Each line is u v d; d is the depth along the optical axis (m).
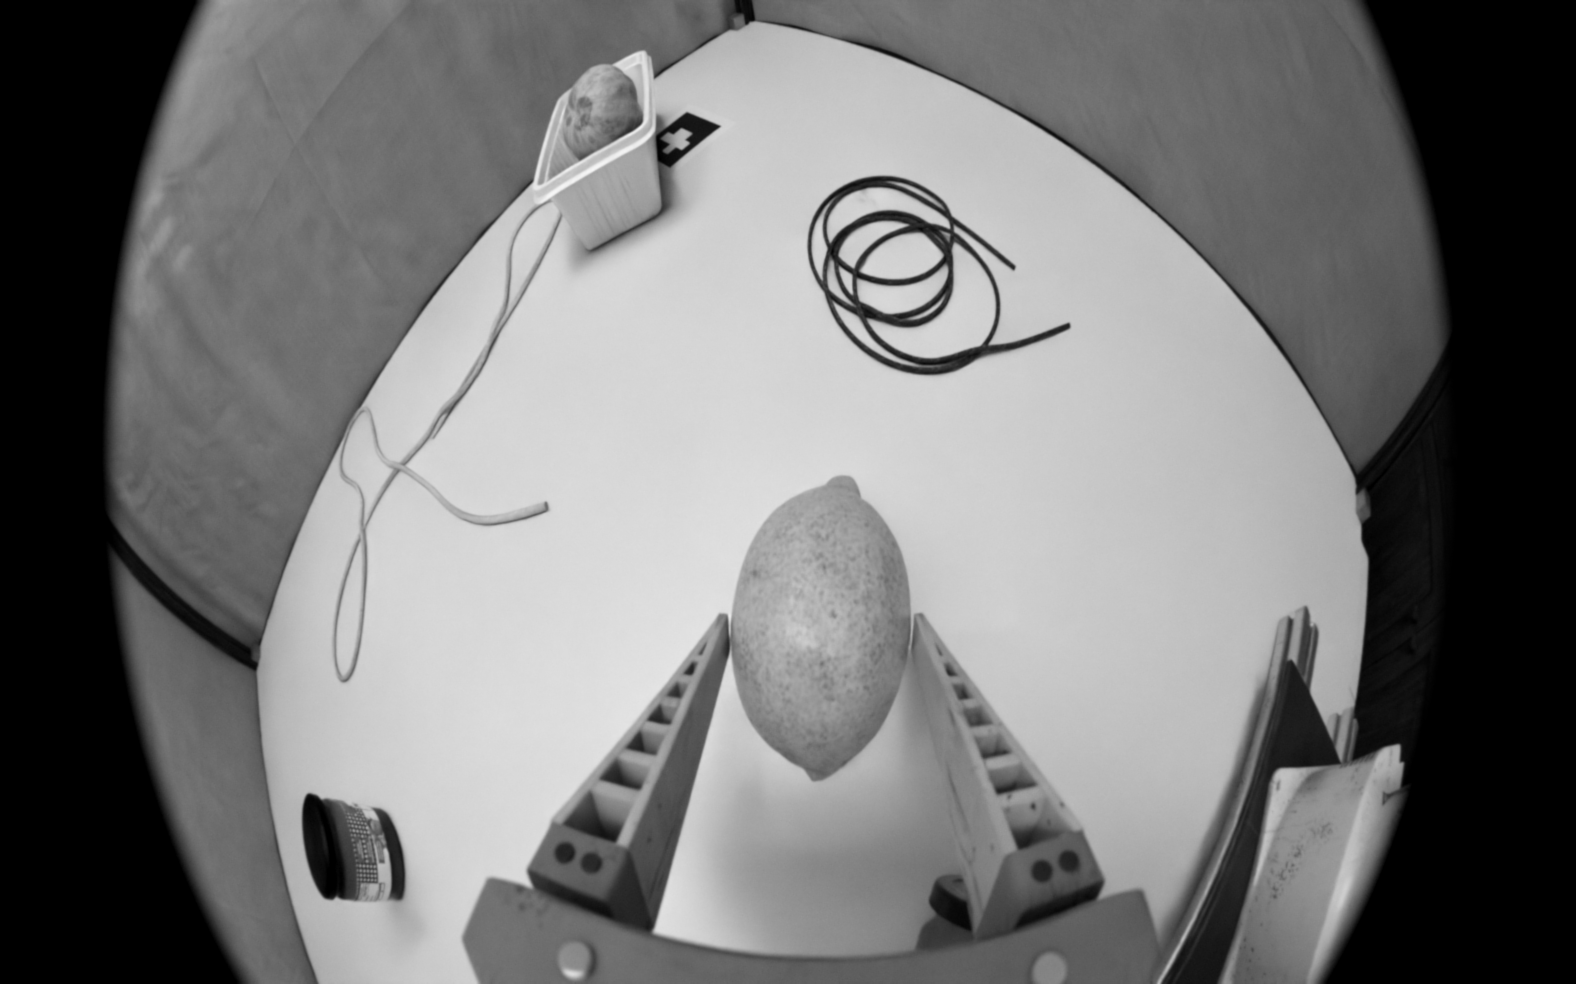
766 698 0.145
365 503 0.309
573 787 0.193
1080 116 0.301
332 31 0.156
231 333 0.170
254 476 0.243
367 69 0.218
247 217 0.149
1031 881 0.054
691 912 0.162
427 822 0.185
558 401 0.297
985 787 0.078
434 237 0.389
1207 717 0.140
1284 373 0.194
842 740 0.140
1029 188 0.307
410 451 0.310
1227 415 0.199
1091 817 0.144
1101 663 0.172
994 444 0.229
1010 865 0.059
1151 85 0.219
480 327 0.359
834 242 0.299
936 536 0.216
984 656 0.189
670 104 0.456
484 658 0.229
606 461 0.268
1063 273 0.267
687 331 0.298
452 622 0.242
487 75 0.343
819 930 0.152
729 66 0.474
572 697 0.213
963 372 0.250
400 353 0.391
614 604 0.231
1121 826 0.137
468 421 0.312
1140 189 0.286
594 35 0.414
